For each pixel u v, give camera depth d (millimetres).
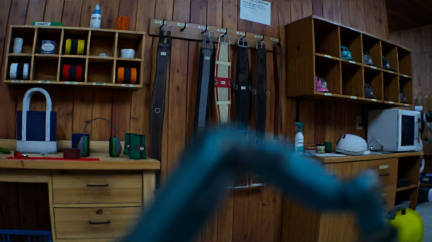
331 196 392
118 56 2077
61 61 1913
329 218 2282
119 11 2078
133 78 2001
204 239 2361
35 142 1697
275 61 2529
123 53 1991
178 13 2259
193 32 2288
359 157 2398
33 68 1748
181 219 300
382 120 2881
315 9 2814
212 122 2381
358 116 3047
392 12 4566
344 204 403
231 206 2455
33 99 1846
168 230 295
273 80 2605
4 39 1739
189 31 2275
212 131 325
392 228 388
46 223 1875
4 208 1749
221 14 2404
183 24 2254
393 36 5570
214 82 2312
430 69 4834
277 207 2638
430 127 4206
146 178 1653
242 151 319
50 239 1632
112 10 2056
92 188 1540
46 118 1727
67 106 1947
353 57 2705
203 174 309
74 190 1500
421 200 4043
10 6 1743
